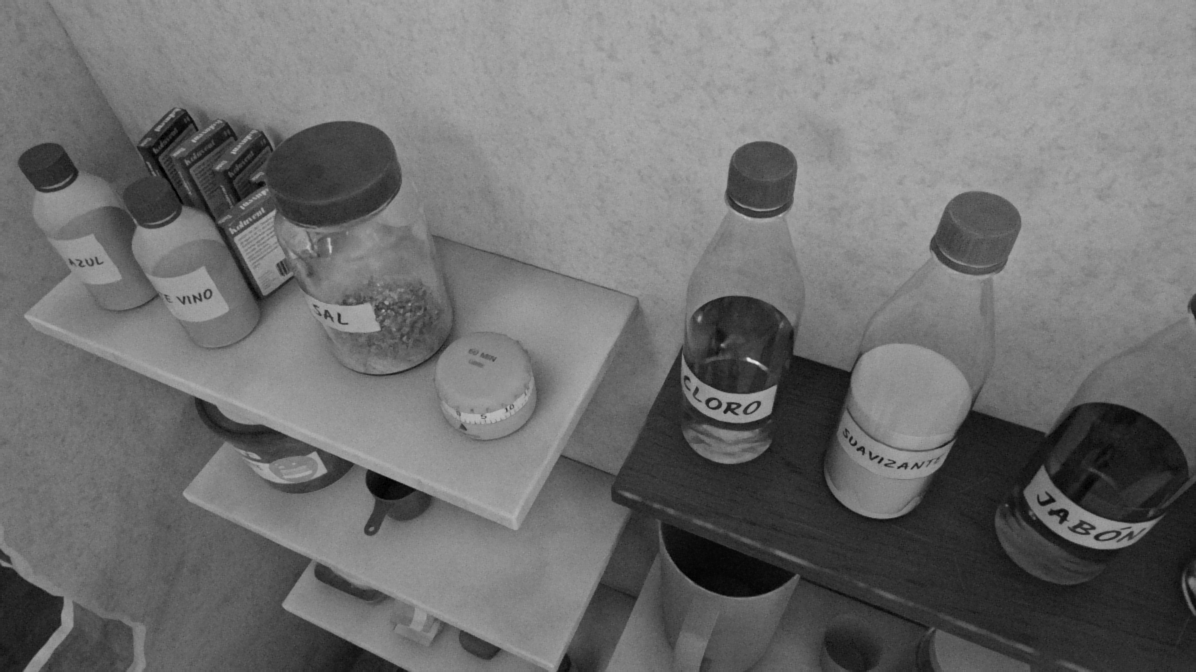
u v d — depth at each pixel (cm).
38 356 80.3
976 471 55.7
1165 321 47.0
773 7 43.4
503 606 81.6
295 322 66.0
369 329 57.3
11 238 74.3
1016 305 50.6
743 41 45.5
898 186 48.1
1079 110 40.5
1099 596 50.0
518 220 65.3
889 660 82.2
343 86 62.6
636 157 55.1
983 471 55.7
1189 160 40.0
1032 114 41.6
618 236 61.6
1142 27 36.7
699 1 44.9
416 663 110.4
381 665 162.2
